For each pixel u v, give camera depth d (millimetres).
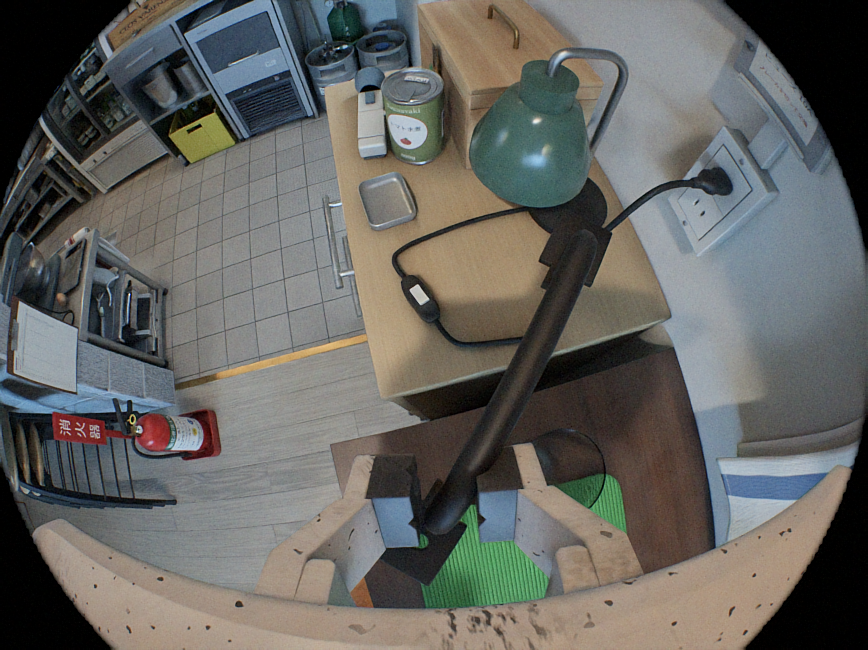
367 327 409
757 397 268
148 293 1325
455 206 445
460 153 460
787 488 171
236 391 1331
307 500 1215
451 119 446
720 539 325
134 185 1691
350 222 446
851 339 127
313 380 1331
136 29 782
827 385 165
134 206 1640
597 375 403
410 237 436
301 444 1270
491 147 296
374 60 1442
